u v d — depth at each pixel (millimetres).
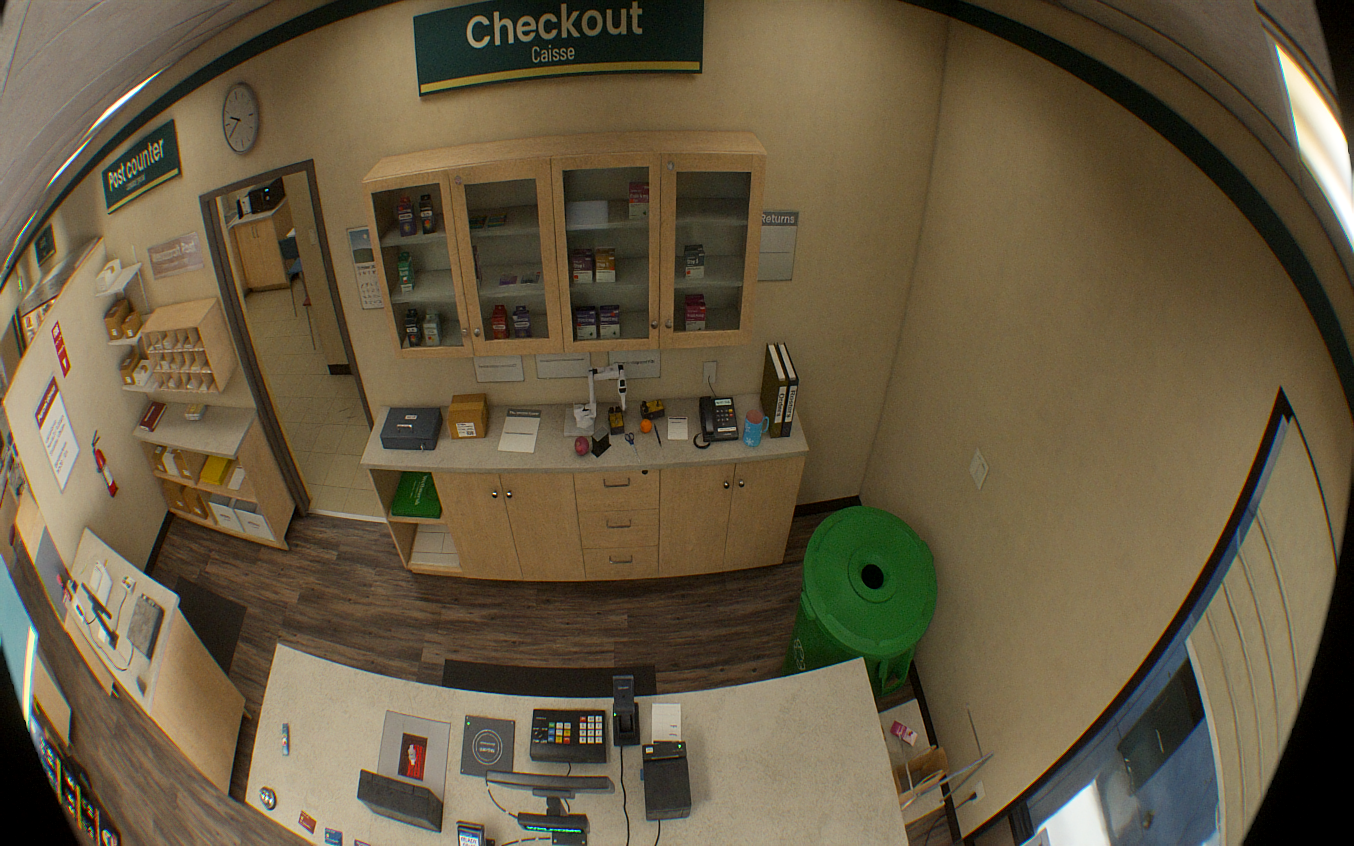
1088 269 1283
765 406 2749
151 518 2366
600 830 1288
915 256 2591
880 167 2354
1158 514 871
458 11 1856
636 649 2728
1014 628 1603
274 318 5060
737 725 1571
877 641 1826
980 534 1953
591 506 2649
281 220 5285
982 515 1950
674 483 2620
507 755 1441
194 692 1383
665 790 1288
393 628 2645
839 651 1900
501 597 2919
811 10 2007
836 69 2131
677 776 1322
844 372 2893
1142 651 817
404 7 1830
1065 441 1413
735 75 2127
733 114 2205
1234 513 512
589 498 2622
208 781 1365
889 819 1230
